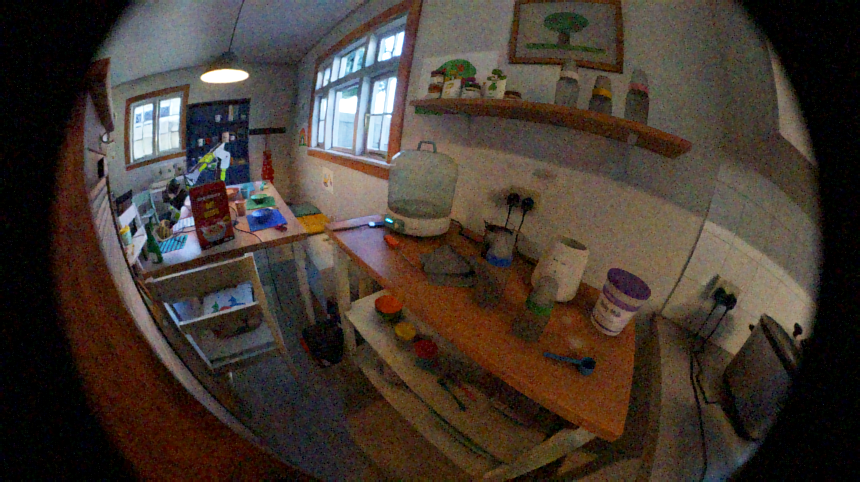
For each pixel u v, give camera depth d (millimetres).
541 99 619
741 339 206
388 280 536
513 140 731
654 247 473
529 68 608
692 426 127
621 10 298
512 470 397
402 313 978
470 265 604
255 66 2004
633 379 428
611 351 366
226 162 833
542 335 418
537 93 621
